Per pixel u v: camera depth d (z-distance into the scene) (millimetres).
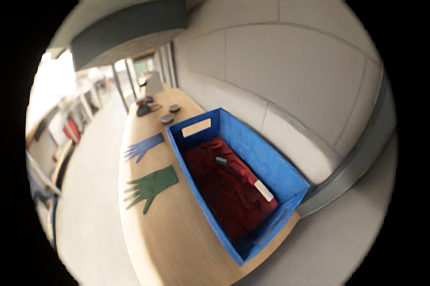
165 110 691
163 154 420
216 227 134
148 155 417
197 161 343
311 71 136
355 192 63
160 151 432
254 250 107
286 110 244
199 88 681
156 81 1081
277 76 224
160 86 1147
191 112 644
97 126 1202
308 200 186
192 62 617
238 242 195
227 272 146
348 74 56
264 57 227
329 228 86
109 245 246
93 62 185
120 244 282
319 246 74
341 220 65
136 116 678
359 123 64
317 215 172
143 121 615
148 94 1116
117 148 803
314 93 153
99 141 899
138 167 372
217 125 421
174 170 367
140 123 602
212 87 537
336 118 120
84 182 489
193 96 837
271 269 130
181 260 169
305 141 217
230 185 284
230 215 233
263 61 237
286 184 215
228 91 439
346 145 106
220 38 322
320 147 178
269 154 244
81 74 1083
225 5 199
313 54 110
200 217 258
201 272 148
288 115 244
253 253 100
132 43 275
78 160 659
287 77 200
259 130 369
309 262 61
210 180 306
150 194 297
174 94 906
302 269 59
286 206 191
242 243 192
